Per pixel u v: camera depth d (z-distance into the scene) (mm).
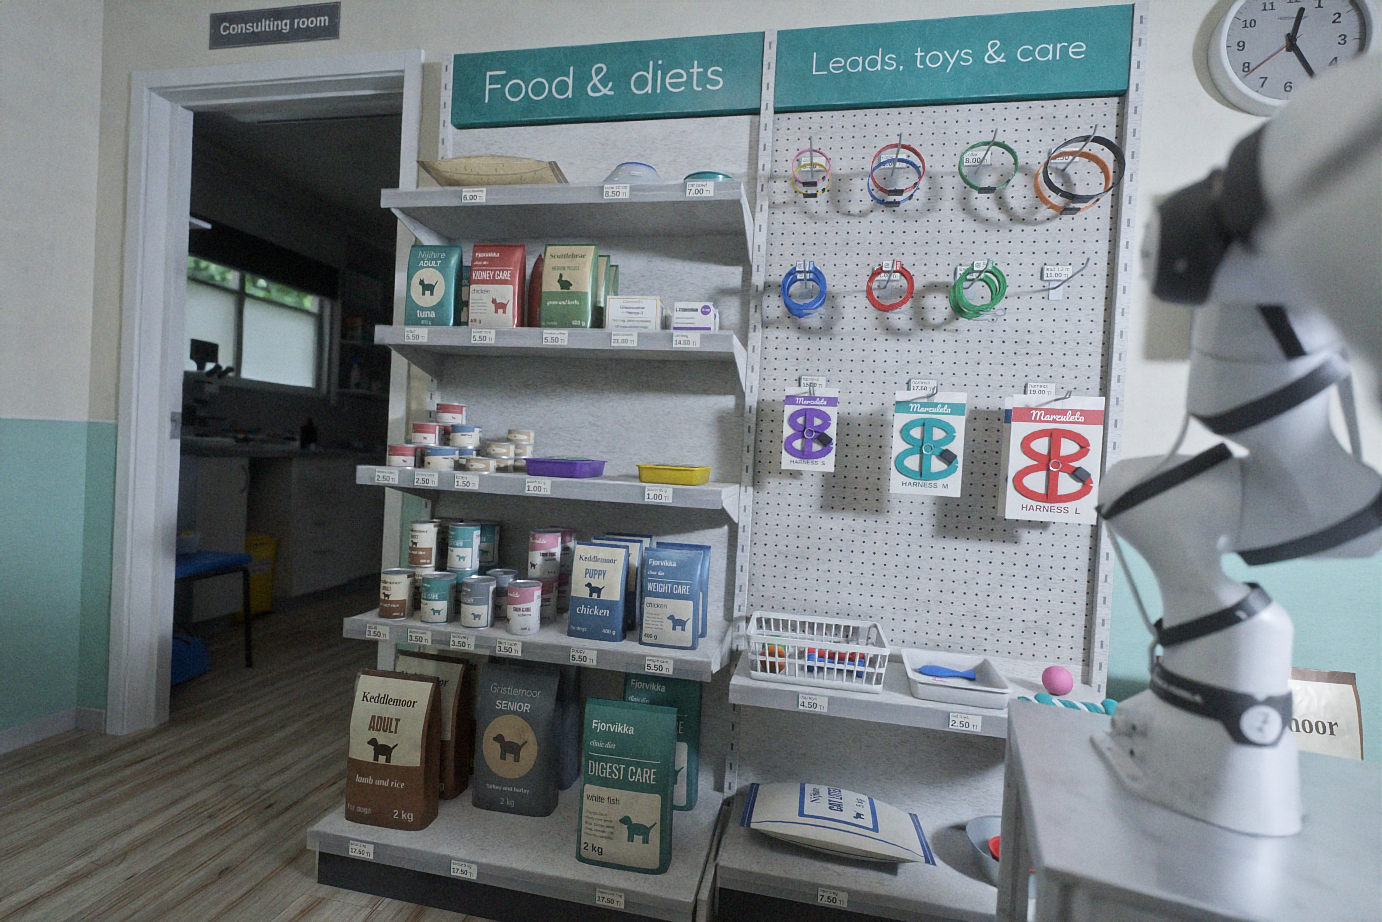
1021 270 1478
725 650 1499
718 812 1529
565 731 1584
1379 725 1380
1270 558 672
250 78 1916
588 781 1308
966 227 1501
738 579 1589
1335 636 1395
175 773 1824
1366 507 618
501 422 1732
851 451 1554
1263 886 566
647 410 1653
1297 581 1408
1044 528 1472
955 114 1504
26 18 1844
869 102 1530
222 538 3006
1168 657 724
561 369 1698
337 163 3380
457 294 1526
